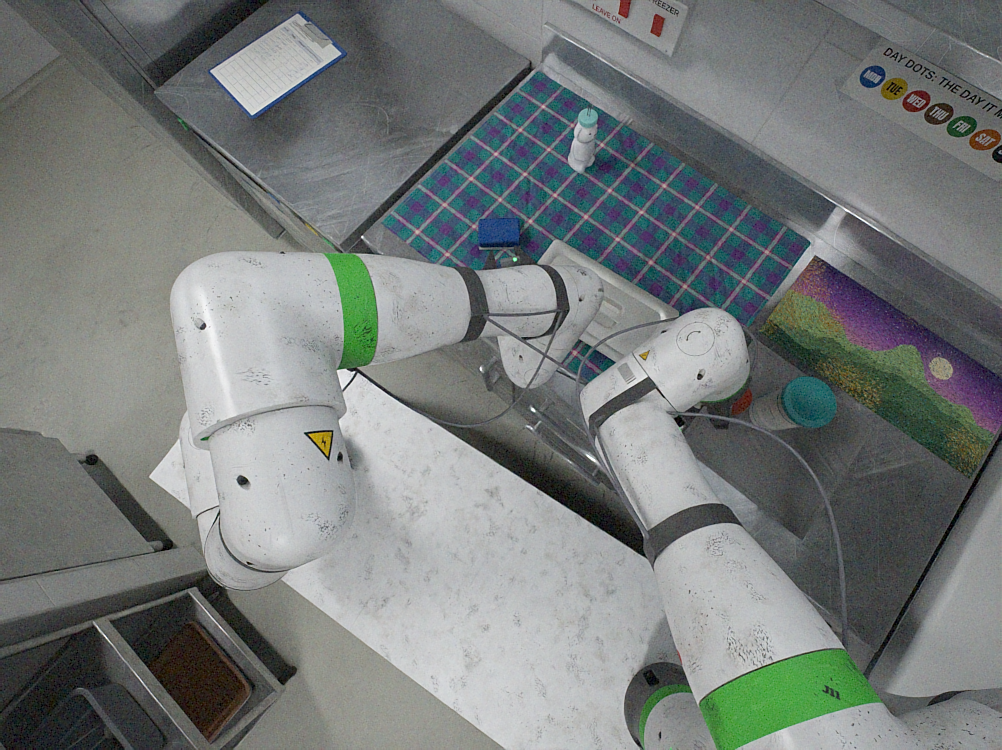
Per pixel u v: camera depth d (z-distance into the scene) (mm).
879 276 972
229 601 1629
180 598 1449
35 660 1140
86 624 1128
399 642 802
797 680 294
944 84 664
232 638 1448
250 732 1518
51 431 1812
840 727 272
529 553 837
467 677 785
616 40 981
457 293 499
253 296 364
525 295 564
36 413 1834
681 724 612
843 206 908
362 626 810
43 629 1086
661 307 939
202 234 2039
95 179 2135
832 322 946
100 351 1900
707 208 1026
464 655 794
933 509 845
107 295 1969
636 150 1072
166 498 1731
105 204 2096
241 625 1607
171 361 1880
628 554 832
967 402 895
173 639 1439
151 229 2053
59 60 2331
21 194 2124
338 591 827
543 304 580
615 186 1047
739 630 326
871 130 781
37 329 1934
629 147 1075
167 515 1714
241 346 346
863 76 726
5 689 1115
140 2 1057
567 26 1037
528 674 784
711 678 326
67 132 2216
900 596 807
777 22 751
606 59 1023
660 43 882
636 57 981
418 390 1822
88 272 2002
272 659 1576
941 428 883
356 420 911
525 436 1763
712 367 512
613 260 997
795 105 835
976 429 881
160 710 1106
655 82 997
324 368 386
